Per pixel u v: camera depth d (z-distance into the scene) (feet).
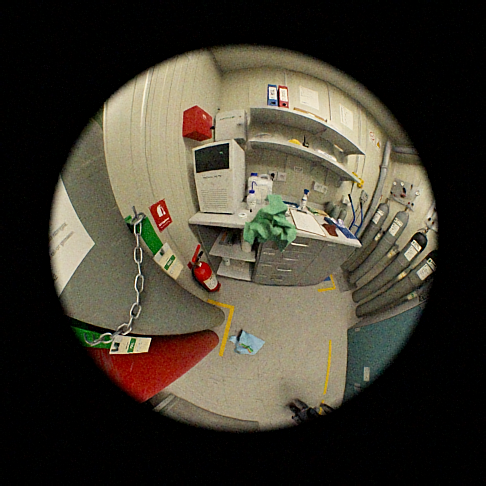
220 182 1.341
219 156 1.027
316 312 2.167
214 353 1.247
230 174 1.231
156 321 0.252
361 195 1.352
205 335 1.312
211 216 1.728
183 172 1.197
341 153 0.930
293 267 2.239
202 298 2.521
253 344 1.590
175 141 0.649
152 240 0.486
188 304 0.734
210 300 2.874
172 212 1.247
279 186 2.574
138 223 0.329
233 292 3.213
